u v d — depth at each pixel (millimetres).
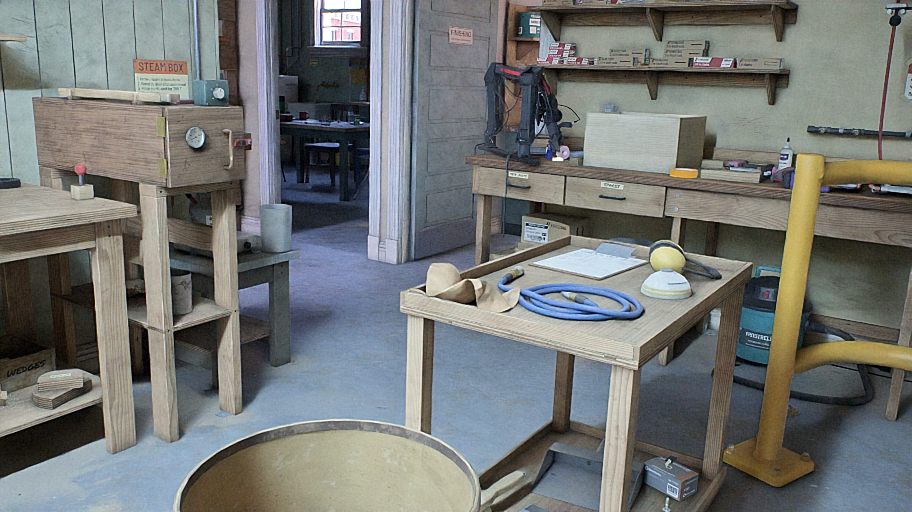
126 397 2543
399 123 5018
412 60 5143
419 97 5065
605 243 2278
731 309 2085
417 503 1360
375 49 5023
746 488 2462
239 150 2595
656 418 2956
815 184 2347
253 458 1307
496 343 3733
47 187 2697
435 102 5227
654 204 3360
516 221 6302
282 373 3270
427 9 4990
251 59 5718
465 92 5513
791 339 2467
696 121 3546
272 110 5722
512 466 2243
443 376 3298
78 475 2401
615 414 1456
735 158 3817
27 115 2821
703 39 3853
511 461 2272
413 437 1336
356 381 3212
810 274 3757
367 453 1378
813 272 3748
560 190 3608
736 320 2084
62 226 2228
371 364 3407
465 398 3079
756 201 3135
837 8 3496
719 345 2121
